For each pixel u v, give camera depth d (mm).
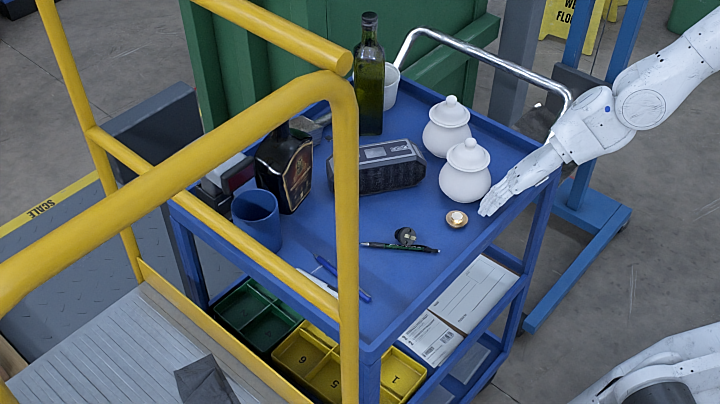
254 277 1194
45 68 3156
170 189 490
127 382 1232
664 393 1493
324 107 1520
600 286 2282
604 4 3374
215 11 673
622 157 2729
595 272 2323
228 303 1570
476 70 2554
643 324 2177
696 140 2801
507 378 2044
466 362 1854
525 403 1987
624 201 2558
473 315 1557
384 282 1188
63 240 446
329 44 602
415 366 1448
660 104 1097
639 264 2348
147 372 1250
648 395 1503
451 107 1352
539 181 1205
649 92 1091
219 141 515
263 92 2064
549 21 3258
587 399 1699
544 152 1204
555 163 1187
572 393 2009
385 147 1318
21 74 3124
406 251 1237
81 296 2170
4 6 3398
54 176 2653
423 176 1338
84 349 1284
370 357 1068
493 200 1241
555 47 3276
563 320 2188
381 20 1942
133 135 1394
